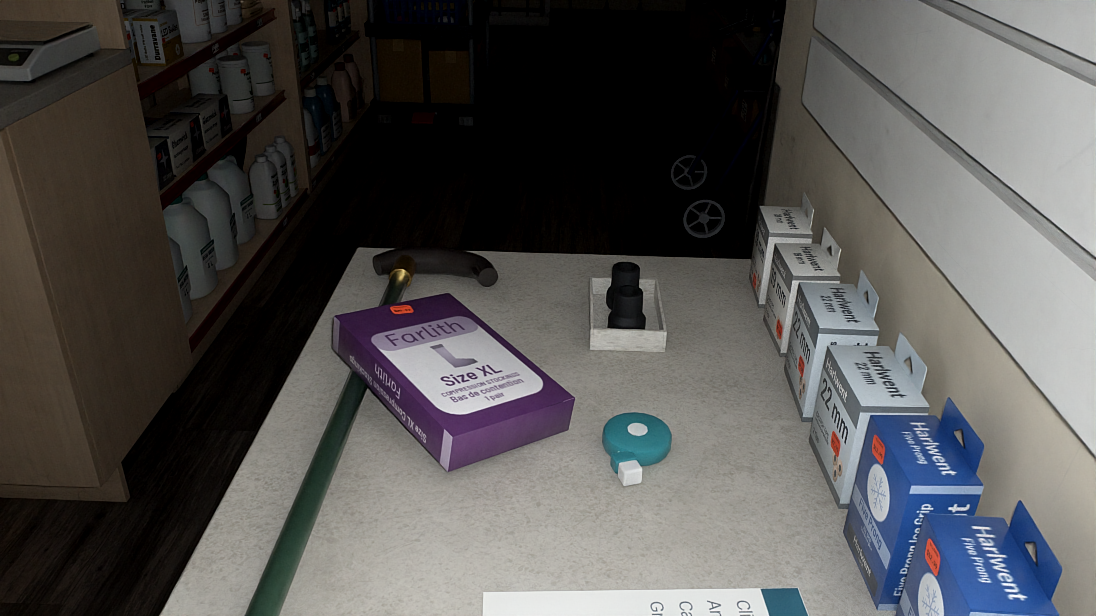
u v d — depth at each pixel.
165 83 2.222
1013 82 0.478
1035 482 0.480
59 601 1.703
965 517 0.476
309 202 3.493
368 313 0.754
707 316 0.879
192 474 2.045
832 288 0.739
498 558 0.580
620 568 0.574
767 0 2.871
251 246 2.855
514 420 0.657
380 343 0.715
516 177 3.852
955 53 0.551
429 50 4.003
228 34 2.624
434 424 0.639
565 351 0.815
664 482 0.652
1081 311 0.408
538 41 6.395
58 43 1.690
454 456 0.633
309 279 2.943
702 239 3.258
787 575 0.572
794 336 0.757
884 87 0.711
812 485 0.652
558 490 0.642
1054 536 0.460
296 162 3.285
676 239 3.288
